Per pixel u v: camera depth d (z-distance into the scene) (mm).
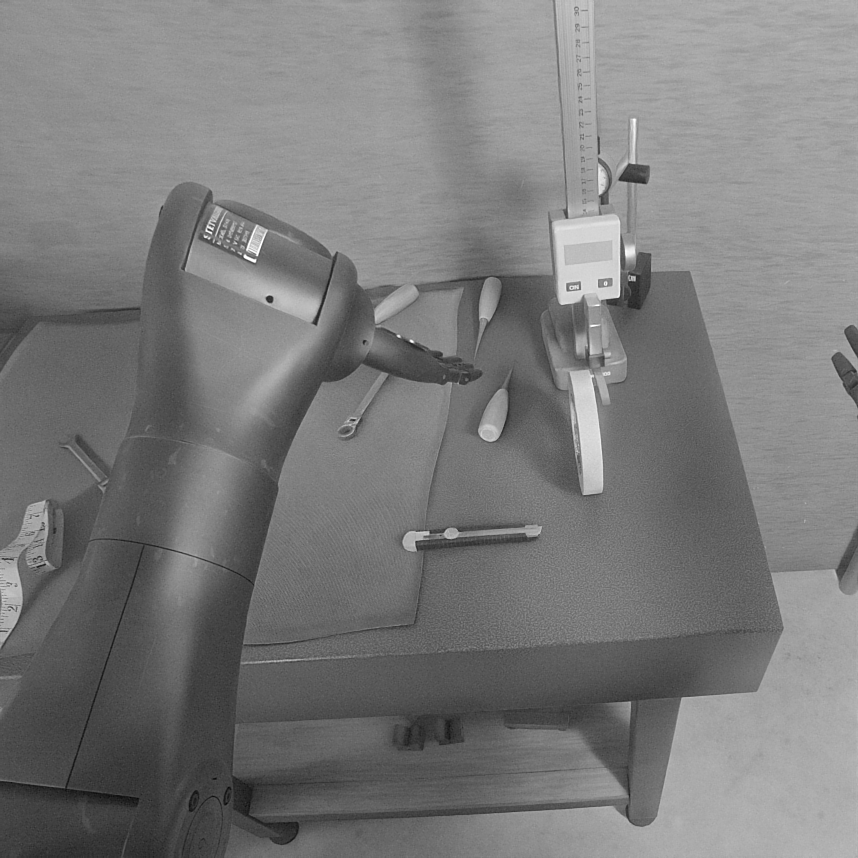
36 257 879
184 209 294
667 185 875
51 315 889
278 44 704
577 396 594
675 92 775
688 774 1460
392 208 870
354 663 602
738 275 1005
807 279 1016
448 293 897
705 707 1545
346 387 788
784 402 1242
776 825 1399
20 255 876
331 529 668
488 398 776
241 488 311
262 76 727
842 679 1583
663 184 874
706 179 871
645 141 823
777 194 894
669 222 923
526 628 608
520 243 934
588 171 581
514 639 602
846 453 1372
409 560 646
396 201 862
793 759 1477
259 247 320
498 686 664
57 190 812
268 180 821
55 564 638
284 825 1327
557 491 696
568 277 651
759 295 1038
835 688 1571
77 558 650
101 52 705
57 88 729
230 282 314
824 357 1153
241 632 324
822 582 1733
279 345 321
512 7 692
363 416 759
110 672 266
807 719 1529
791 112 801
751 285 1021
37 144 771
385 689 652
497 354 821
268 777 1221
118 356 834
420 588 631
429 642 600
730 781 1451
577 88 520
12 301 929
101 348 844
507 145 814
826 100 791
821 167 863
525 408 765
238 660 325
